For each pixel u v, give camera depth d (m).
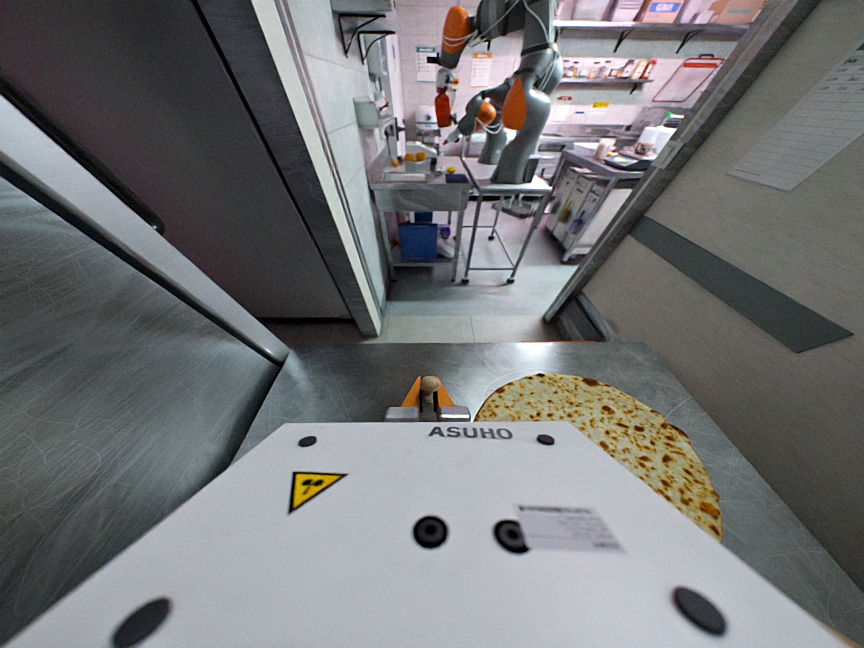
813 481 0.570
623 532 0.054
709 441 0.368
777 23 0.587
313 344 0.501
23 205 0.176
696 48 2.672
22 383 0.175
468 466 0.076
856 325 0.511
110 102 0.655
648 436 0.366
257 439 0.364
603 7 2.428
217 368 0.336
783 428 0.618
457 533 0.053
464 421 0.113
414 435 0.095
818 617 0.244
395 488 0.067
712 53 2.706
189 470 0.296
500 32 1.100
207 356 0.321
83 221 0.211
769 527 0.295
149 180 0.828
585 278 1.346
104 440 0.219
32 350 0.180
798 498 0.594
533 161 1.372
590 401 0.406
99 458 0.216
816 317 0.560
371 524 0.056
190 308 0.299
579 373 0.455
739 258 0.703
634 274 1.062
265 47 0.525
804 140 0.578
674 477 0.327
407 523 0.056
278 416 0.390
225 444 0.348
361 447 0.087
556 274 2.224
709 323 0.779
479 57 2.708
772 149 0.632
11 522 0.170
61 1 0.515
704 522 0.294
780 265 0.621
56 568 0.190
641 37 2.599
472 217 3.222
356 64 1.179
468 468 0.075
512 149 1.324
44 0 0.514
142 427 0.248
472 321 1.756
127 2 0.517
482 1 1.049
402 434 0.096
